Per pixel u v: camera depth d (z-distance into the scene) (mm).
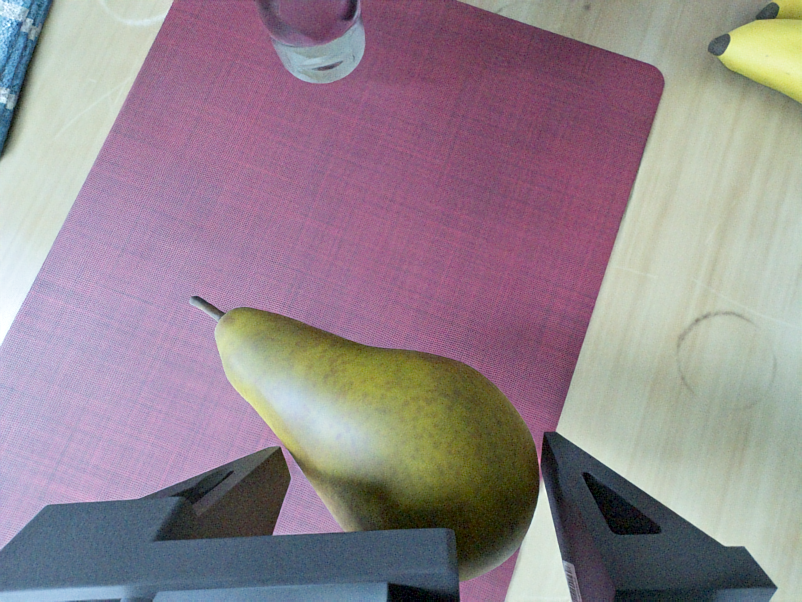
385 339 213
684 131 231
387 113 229
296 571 59
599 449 208
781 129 231
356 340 212
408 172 225
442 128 228
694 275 220
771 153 229
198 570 61
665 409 210
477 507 92
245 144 226
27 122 229
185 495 92
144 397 208
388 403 101
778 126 231
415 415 97
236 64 233
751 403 211
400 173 225
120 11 238
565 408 210
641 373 213
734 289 219
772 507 205
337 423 104
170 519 70
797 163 229
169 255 218
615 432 209
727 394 212
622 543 82
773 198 226
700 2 241
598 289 217
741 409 211
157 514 71
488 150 227
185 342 212
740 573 75
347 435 101
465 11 238
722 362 214
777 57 212
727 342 215
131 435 205
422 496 91
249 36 235
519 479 99
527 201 223
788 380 213
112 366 210
